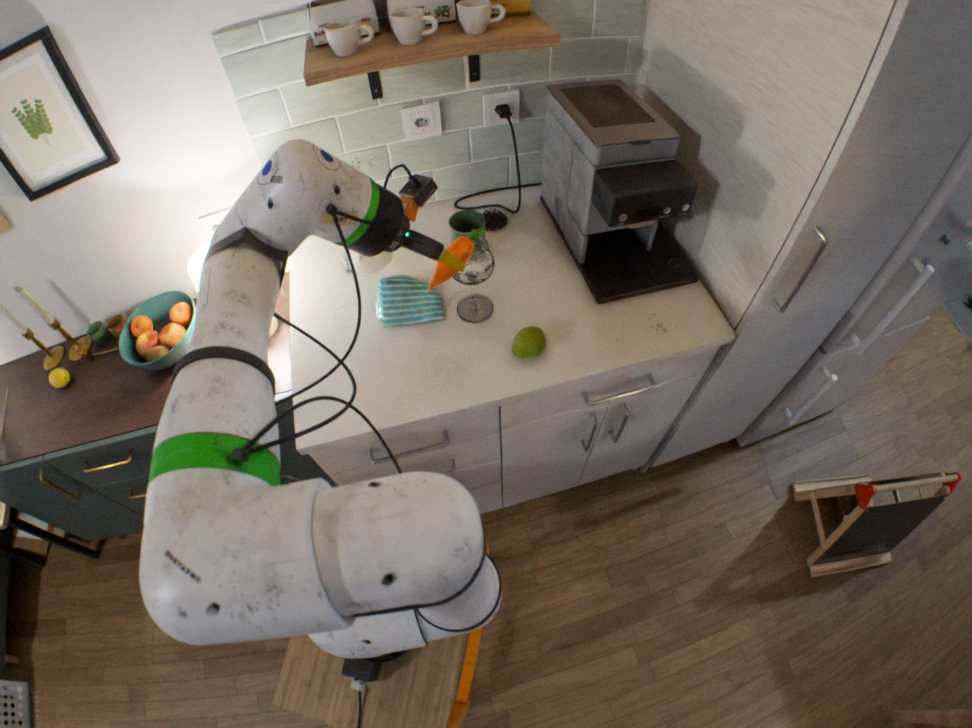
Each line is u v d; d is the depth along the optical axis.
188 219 1.034
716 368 1.094
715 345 0.975
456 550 0.321
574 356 0.945
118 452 1.022
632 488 1.695
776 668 1.292
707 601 1.448
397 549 0.315
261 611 0.293
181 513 0.315
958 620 1.262
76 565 1.498
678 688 1.294
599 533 1.608
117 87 0.721
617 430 1.271
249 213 0.525
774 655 1.318
